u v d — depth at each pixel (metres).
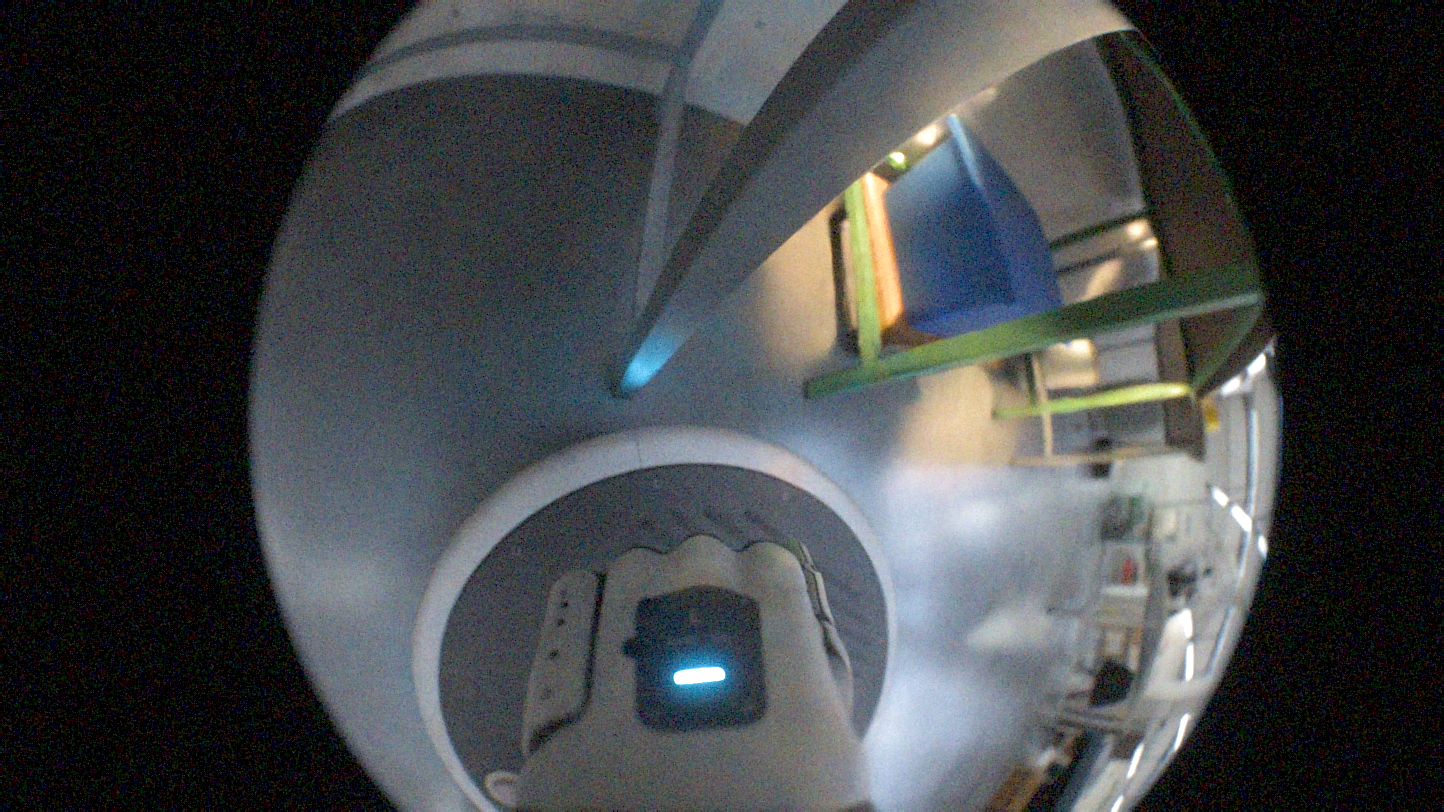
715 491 0.267
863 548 0.344
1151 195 0.408
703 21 0.321
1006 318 0.524
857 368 0.525
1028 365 0.950
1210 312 0.238
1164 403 1.244
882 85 0.058
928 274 0.559
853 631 0.326
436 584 0.152
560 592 0.077
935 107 0.061
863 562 0.341
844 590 0.323
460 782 0.109
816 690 0.052
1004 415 1.028
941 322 0.573
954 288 0.513
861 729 0.326
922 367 0.418
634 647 0.058
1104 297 0.213
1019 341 0.302
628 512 0.232
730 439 0.279
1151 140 0.227
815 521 0.314
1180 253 0.337
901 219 0.599
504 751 0.147
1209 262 0.183
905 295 0.613
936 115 0.063
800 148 0.081
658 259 0.348
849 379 0.540
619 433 0.241
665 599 0.077
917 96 0.059
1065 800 0.849
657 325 0.214
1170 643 3.480
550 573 0.198
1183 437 0.740
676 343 0.251
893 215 0.616
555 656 0.054
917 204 0.558
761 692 0.051
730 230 0.120
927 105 0.061
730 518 0.271
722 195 0.115
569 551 0.207
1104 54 0.165
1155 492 5.193
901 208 0.595
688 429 0.266
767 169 0.090
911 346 0.622
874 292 0.523
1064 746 2.008
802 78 0.069
